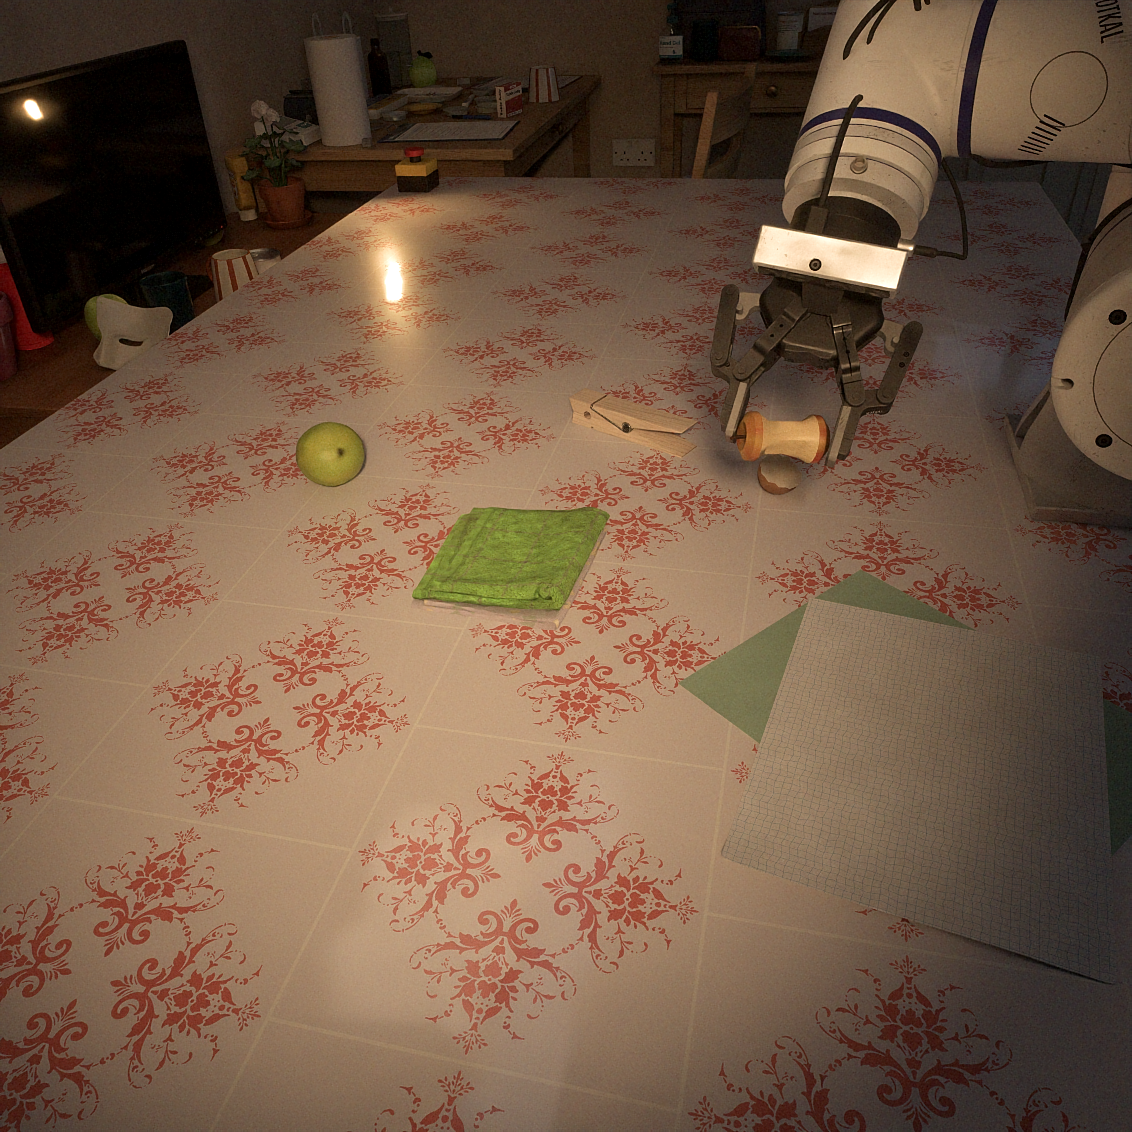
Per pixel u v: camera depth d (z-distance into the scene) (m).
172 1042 0.489
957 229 1.559
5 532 0.915
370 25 3.070
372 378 1.174
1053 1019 0.476
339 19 2.863
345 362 1.221
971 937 0.512
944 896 0.536
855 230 0.606
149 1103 0.464
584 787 0.616
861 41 0.620
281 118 2.343
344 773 0.637
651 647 0.728
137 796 0.629
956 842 0.565
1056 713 0.648
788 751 0.632
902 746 0.630
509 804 0.608
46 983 0.519
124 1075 0.476
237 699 0.702
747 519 0.869
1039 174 2.936
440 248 1.610
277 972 0.519
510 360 1.199
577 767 0.631
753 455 0.614
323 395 1.140
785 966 0.507
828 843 0.570
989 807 0.585
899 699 0.667
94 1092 0.469
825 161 0.614
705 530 0.858
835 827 0.579
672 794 0.608
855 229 0.606
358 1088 0.465
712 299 1.344
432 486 0.947
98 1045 0.489
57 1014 0.504
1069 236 1.501
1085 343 0.601
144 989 0.514
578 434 1.024
